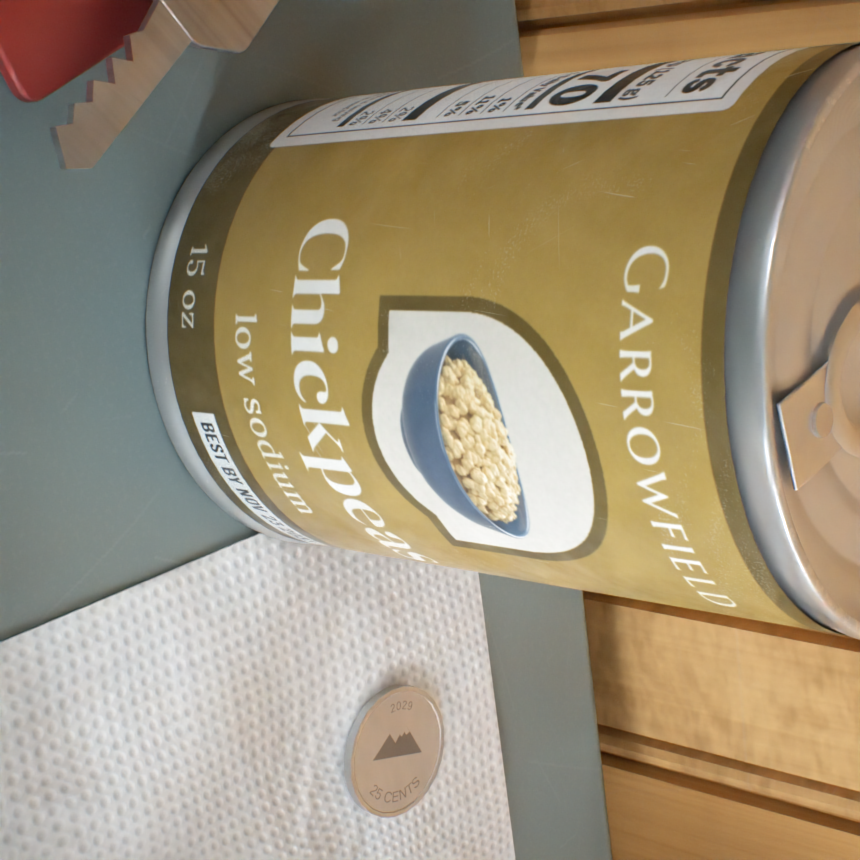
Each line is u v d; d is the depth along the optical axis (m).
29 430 0.234
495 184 0.203
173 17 0.231
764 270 0.171
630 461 0.187
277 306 0.225
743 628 0.330
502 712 0.317
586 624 0.360
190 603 0.257
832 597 0.193
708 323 0.176
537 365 0.193
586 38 0.316
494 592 0.313
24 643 0.235
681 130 0.188
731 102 0.187
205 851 0.264
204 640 0.260
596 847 0.344
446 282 0.203
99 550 0.245
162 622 0.254
